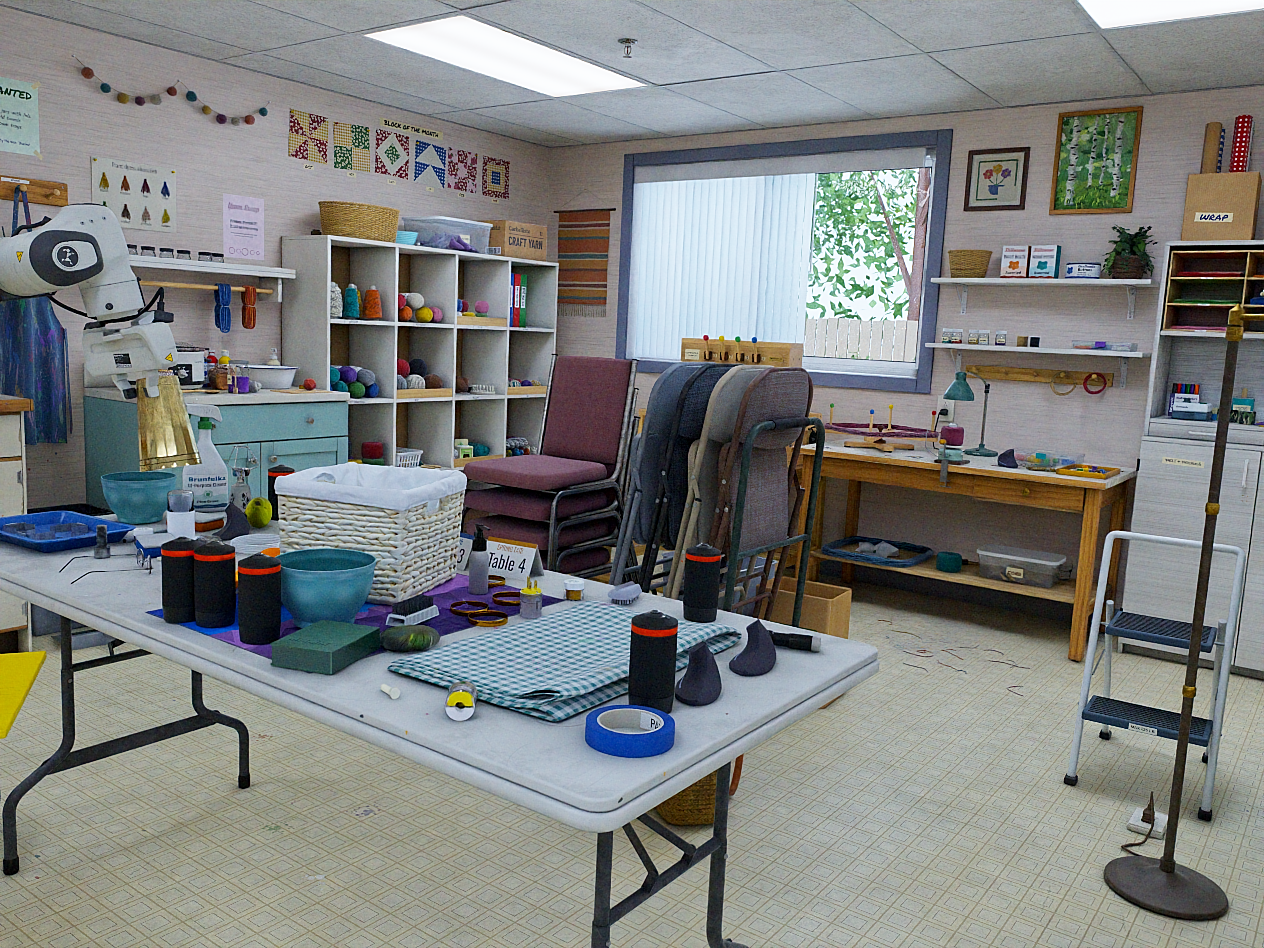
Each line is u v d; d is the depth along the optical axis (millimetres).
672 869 1536
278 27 3930
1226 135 4191
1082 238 4546
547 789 1132
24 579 1868
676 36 3808
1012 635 4446
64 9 3818
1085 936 2184
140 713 3149
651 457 3209
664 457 3119
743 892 2294
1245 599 3958
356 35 3980
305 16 3769
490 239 5670
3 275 1613
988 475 4184
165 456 1743
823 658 1618
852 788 2853
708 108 4994
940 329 4957
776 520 3210
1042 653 4203
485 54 4193
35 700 3213
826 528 5404
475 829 2524
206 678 3475
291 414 4364
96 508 4062
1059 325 4633
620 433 3639
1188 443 4031
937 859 2482
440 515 1899
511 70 4437
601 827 1100
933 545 5067
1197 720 2863
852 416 5265
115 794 2618
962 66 4036
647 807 1151
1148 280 4226
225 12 3765
